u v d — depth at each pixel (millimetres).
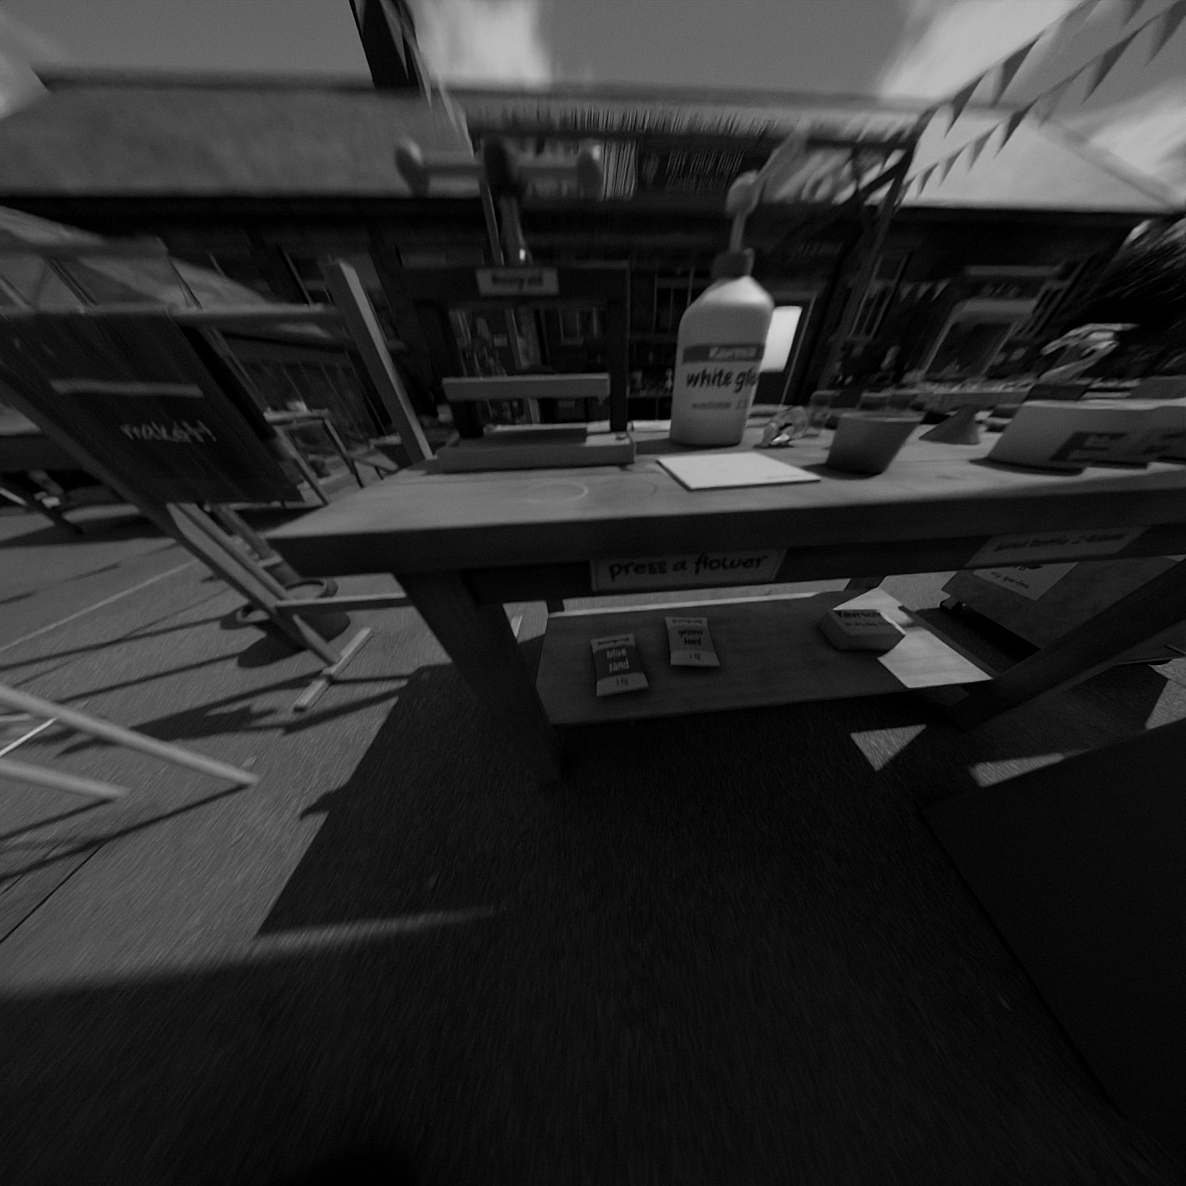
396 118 4267
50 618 1308
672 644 829
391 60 4499
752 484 268
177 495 597
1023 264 4425
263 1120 391
